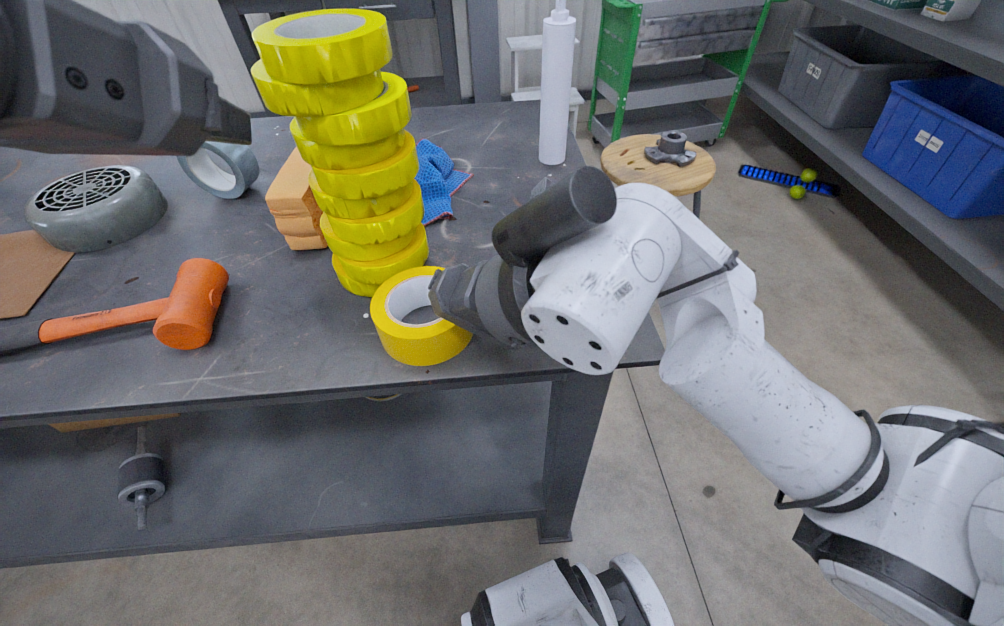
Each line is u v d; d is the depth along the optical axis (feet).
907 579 0.778
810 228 6.582
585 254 0.830
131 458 3.243
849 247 6.252
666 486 4.029
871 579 0.805
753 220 6.767
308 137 1.401
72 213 2.064
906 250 6.167
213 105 0.694
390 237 1.654
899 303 5.484
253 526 3.137
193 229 2.275
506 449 3.474
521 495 3.224
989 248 4.536
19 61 0.521
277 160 2.764
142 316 1.721
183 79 0.647
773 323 5.329
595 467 4.174
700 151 4.238
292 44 1.155
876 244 6.278
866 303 5.502
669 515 3.856
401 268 1.763
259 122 3.172
